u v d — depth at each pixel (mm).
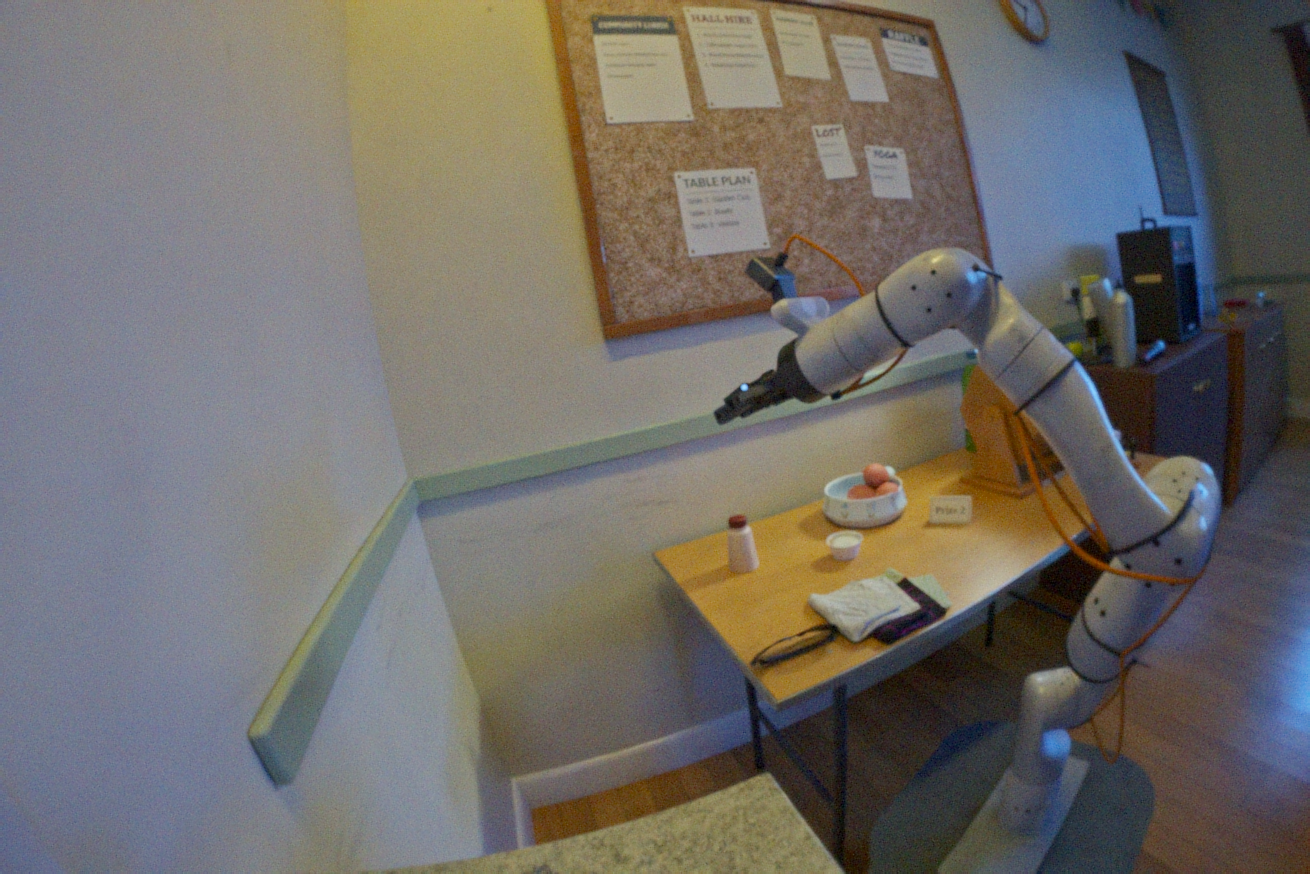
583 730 1221
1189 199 1962
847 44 1271
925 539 964
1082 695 511
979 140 1441
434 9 1002
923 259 421
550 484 1159
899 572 871
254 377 449
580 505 1180
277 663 354
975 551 861
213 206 387
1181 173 1928
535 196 1105
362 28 962
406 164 1025
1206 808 523
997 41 1464
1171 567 292
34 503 148
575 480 1173
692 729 1297
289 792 288
